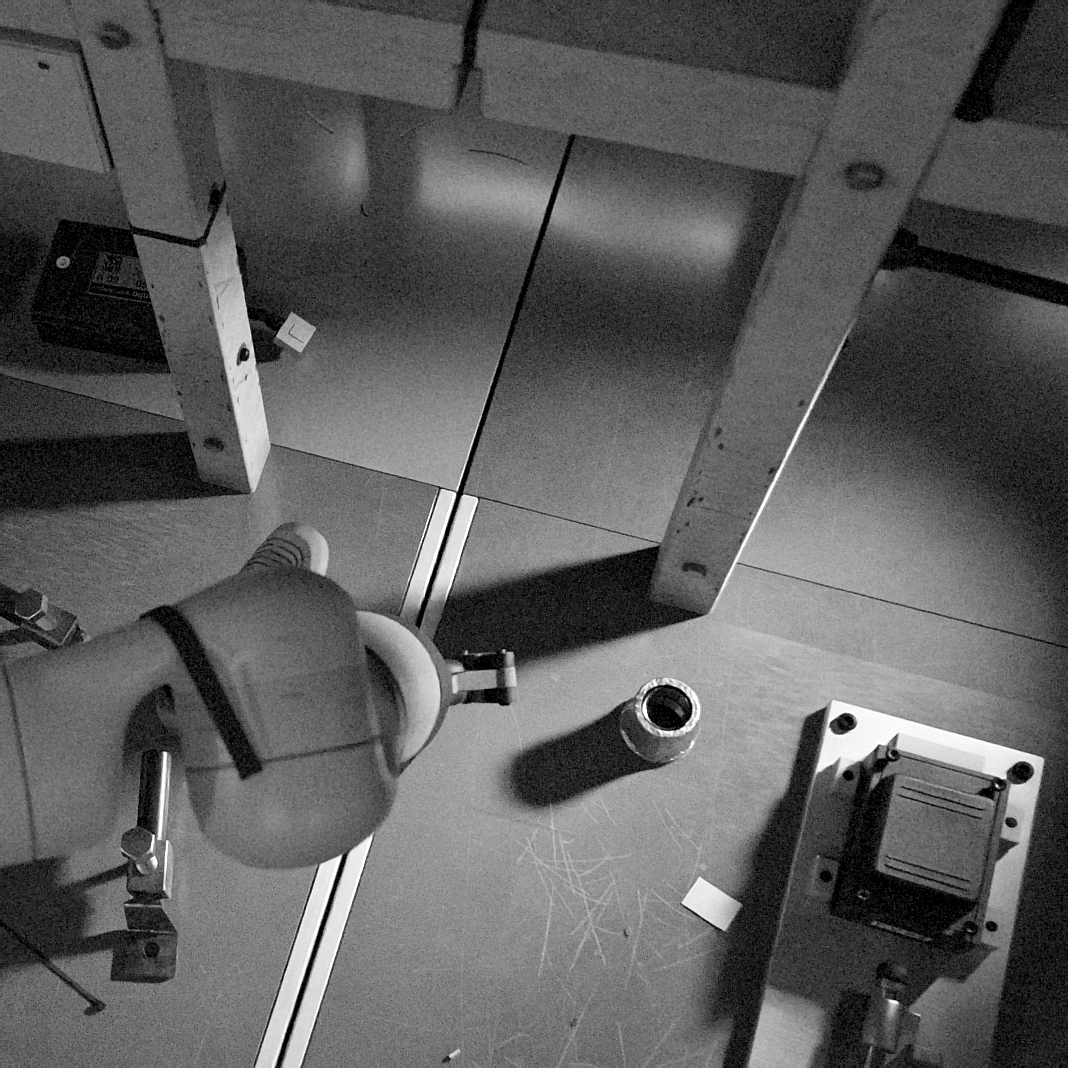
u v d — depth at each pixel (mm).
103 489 1151
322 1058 984
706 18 612
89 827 561
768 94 602
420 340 1151
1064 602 1007
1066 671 991
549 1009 971
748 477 862
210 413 1031
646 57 610
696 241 1142
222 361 959
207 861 1040
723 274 1129
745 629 1035
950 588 1022
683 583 1011
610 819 1006
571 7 624
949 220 1114
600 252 1152
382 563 1094
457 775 1032
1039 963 934
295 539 744
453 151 1204
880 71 569
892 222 639
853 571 1037
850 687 1010
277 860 567
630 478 1086
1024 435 1050
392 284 1172
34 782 550
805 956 946
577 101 644
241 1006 1003
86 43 720
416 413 1131
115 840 1056
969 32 540
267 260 1197
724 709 1018
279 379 1159
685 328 1119
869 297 1104
